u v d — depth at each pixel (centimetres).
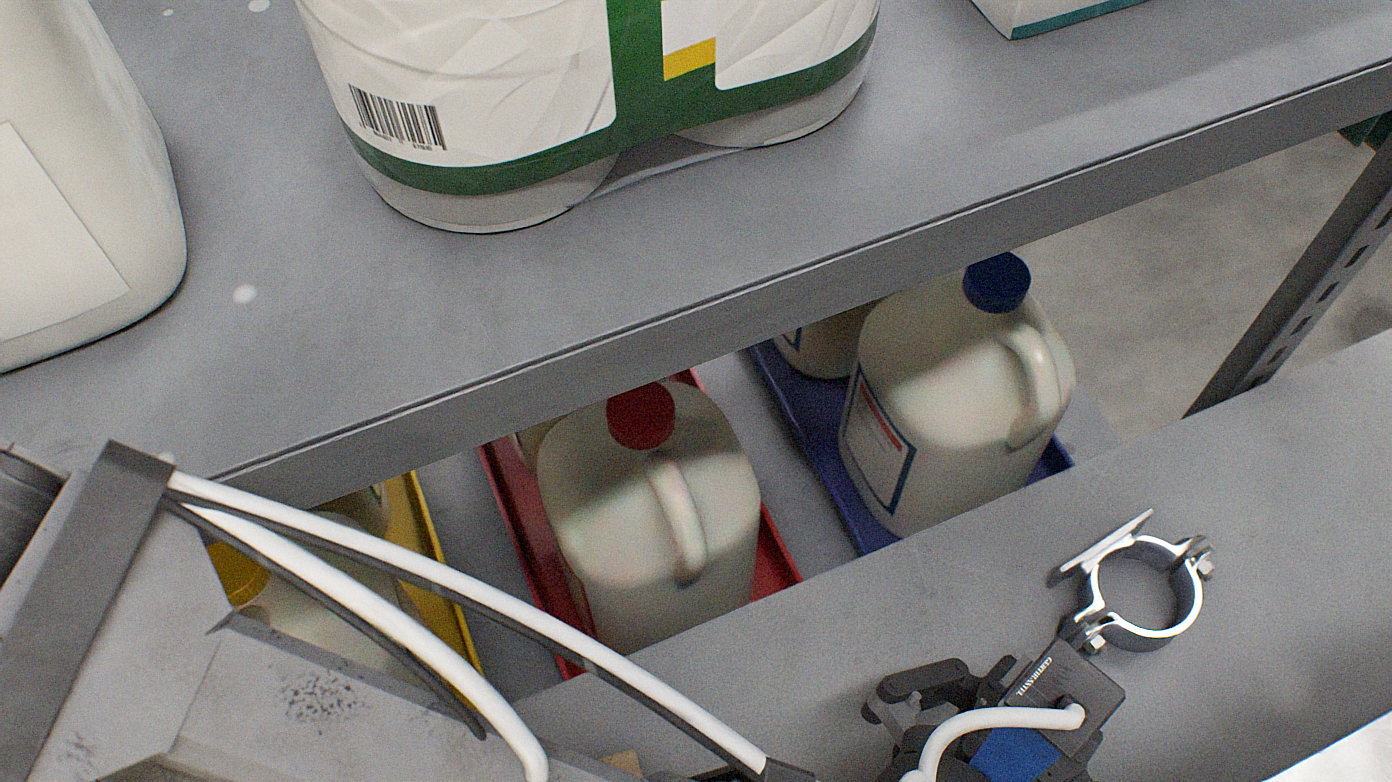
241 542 29.9
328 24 35.5
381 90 37.1
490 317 41.5
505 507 95.7
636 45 38.3
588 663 33.7
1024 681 45.2
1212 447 75.8
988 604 69.9
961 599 70.1
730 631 69.1
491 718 32.3
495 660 92.0
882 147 46.0
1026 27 48.8
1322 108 49.7
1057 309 192.0
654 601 79.5
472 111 37.5
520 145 39.5
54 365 40.5
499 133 38.7
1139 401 182.0
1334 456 75.3
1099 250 198.9
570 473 76.6
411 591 94.8
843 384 105.7
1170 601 69.9
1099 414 104.2
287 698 30.2
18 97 32.1
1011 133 46.4
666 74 40.0
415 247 43.3
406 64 35.7
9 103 32.0
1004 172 45.2
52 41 33.1
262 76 48.5
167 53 49.4
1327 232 70.9
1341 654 67.9
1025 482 96.7
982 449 82.3
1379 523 72.6
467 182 40.5
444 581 32.5
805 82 43.0
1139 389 183.3
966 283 77.2
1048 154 45.8
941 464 84.0
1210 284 194.8
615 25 37.1
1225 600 69.9
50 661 27.1
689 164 45.5
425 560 32.4
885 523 96.6
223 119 47.1
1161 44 49.3
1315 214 203.3
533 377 41.0
